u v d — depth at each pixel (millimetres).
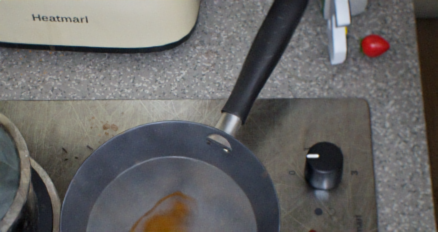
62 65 1084
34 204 946
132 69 1072
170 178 979
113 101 1047
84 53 1089
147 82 1062
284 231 953
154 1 1010
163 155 990
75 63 1084
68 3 1022
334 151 959
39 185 996
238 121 970
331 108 1015
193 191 969
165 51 1079
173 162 987
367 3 1083
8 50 1102
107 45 1066
